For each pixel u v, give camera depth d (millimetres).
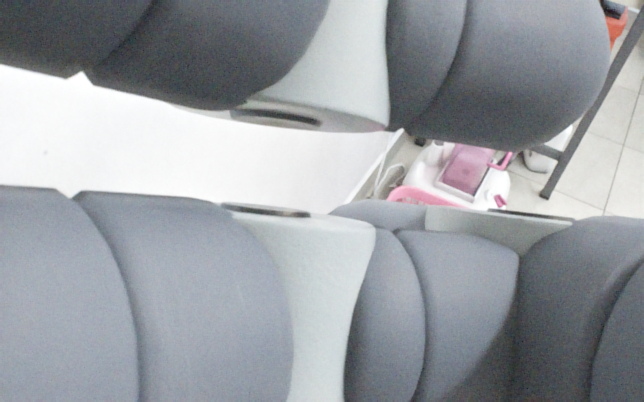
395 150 1981
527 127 58
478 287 54
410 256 54
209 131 819
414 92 51
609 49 59
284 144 1090
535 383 51
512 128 58
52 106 540
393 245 54
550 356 50
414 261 54
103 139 624
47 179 575
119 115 631
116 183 678
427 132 57
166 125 719
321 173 1375
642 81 2473
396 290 50
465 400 53
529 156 2001
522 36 52
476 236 62
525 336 53
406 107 53
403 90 51
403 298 50
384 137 1796
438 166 1746
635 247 50
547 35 53
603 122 2247
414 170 1734
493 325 53
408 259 53
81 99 570
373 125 51
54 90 534
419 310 50
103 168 645
